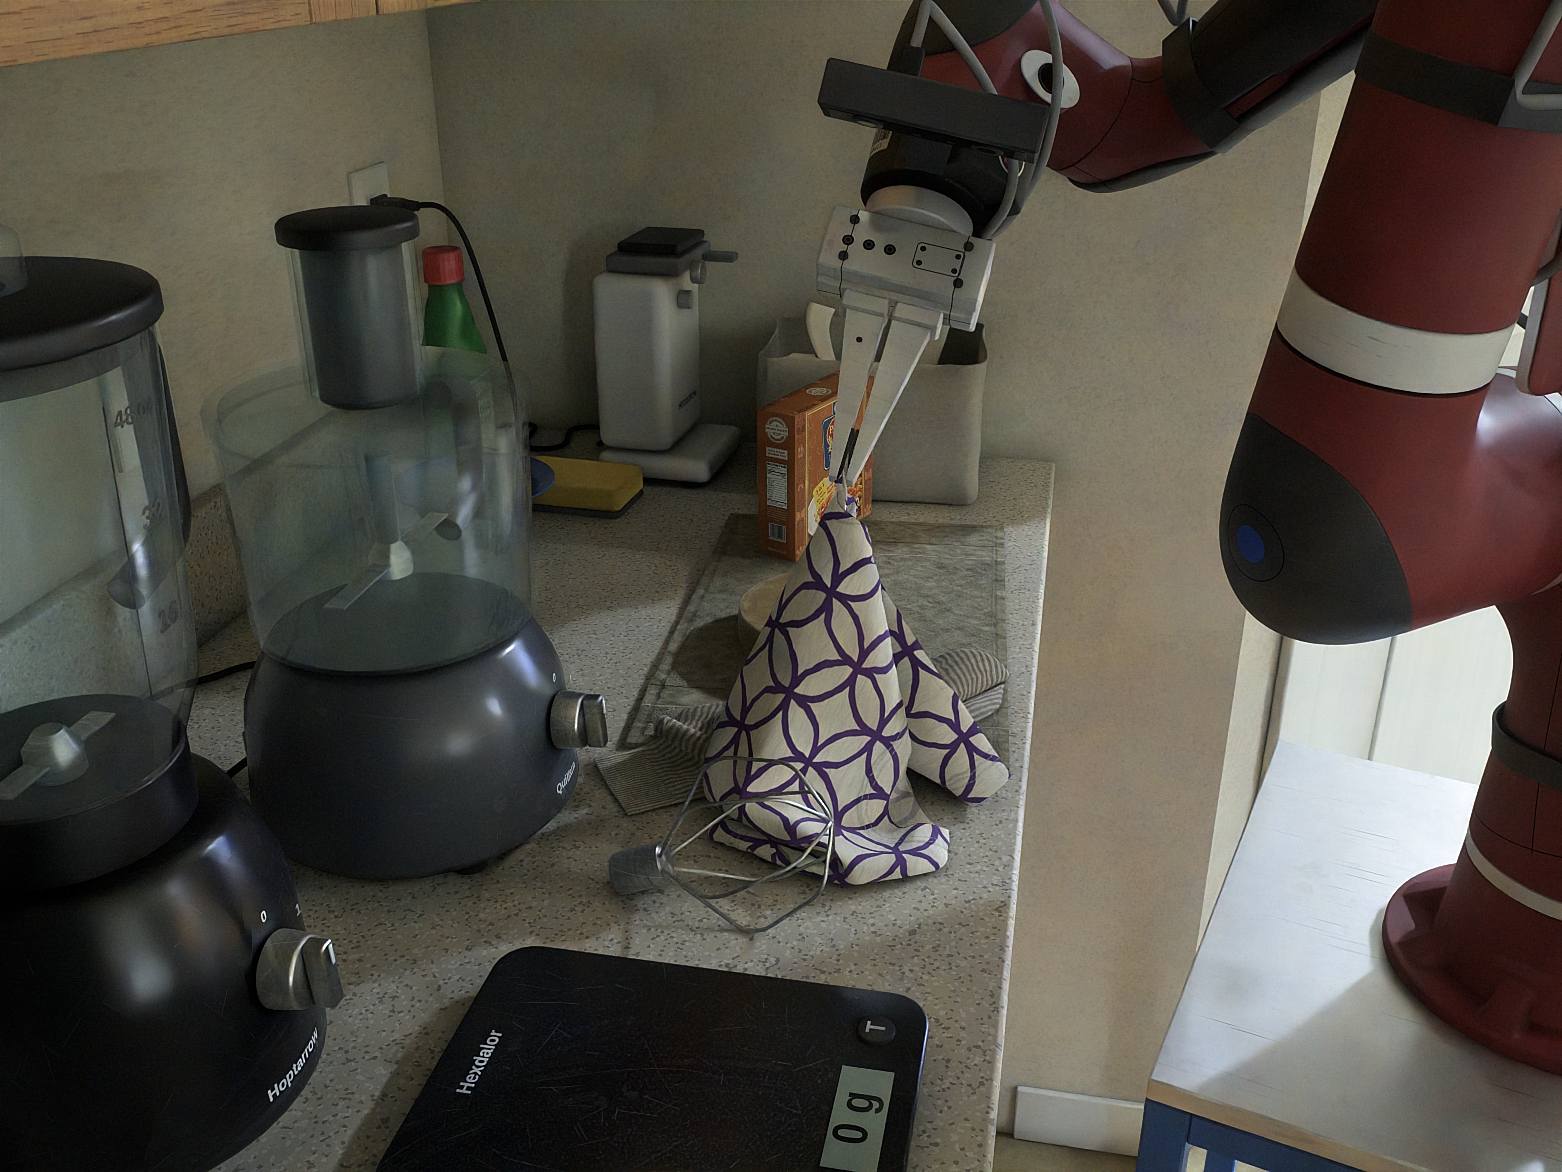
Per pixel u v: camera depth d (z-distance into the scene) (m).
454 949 0.763
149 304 0.521
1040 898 1.681
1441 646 1.743
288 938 0.614
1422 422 0.686
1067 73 0.889
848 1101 0.639
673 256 1.308
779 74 1.357
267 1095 0.625
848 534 0.827
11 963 0.552
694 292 1.385
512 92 1.415
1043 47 0.887
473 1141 0.619
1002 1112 1.826
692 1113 0.633
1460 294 0.648
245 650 1.076
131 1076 0.575
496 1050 0.669
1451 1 0.600
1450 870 1.010
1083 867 1.651
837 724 0.843
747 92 1.370
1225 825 1.607
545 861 0.834
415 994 0.731
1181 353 1.389
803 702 0.832
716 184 1.412
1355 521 0.718
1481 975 0.893
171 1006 0.576
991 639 1.078
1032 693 1.013
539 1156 0.611
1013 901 0.799
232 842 0.611
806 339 1.442
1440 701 1.791
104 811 0.565
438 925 0.781
